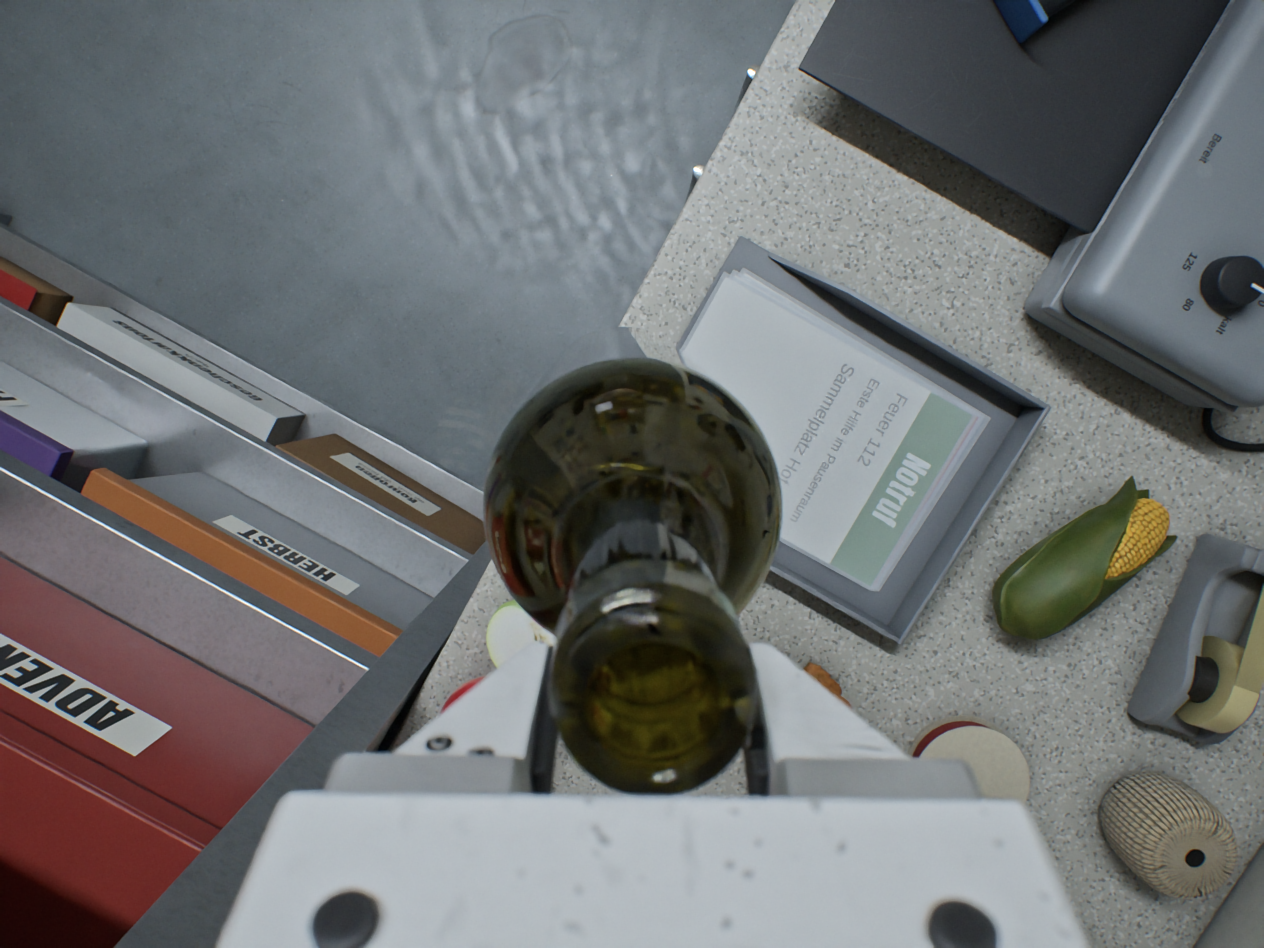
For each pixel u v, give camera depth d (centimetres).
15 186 157.5
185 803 53.3
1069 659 69.3
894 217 66.2
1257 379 56.9
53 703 55.5
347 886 8.6
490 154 154.4
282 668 69.3
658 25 151.3
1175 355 57.5
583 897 8.4
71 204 157.6
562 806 9.3
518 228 155.6
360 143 154.9
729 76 151.8
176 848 49.2
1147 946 71.5
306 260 157.3
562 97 153.0
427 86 153.5
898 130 65.6
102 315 138.8
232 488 108.3
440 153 154.6
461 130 154.1
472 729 12.7
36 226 158.2
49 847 49.4
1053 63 60.0
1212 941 70.6
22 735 50.1
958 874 8.5
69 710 55.7
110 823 49.2
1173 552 68.2
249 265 157.7
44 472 88.3
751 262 66.5
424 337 158.1
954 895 8.3
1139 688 68.6
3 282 137.0
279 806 9.5
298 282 157.7
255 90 154.5
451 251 156.3
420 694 71.3
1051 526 68.3
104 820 49.2
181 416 108.1
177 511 89.5
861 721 12.8
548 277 156.3
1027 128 60.5
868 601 68.9
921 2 59.9
